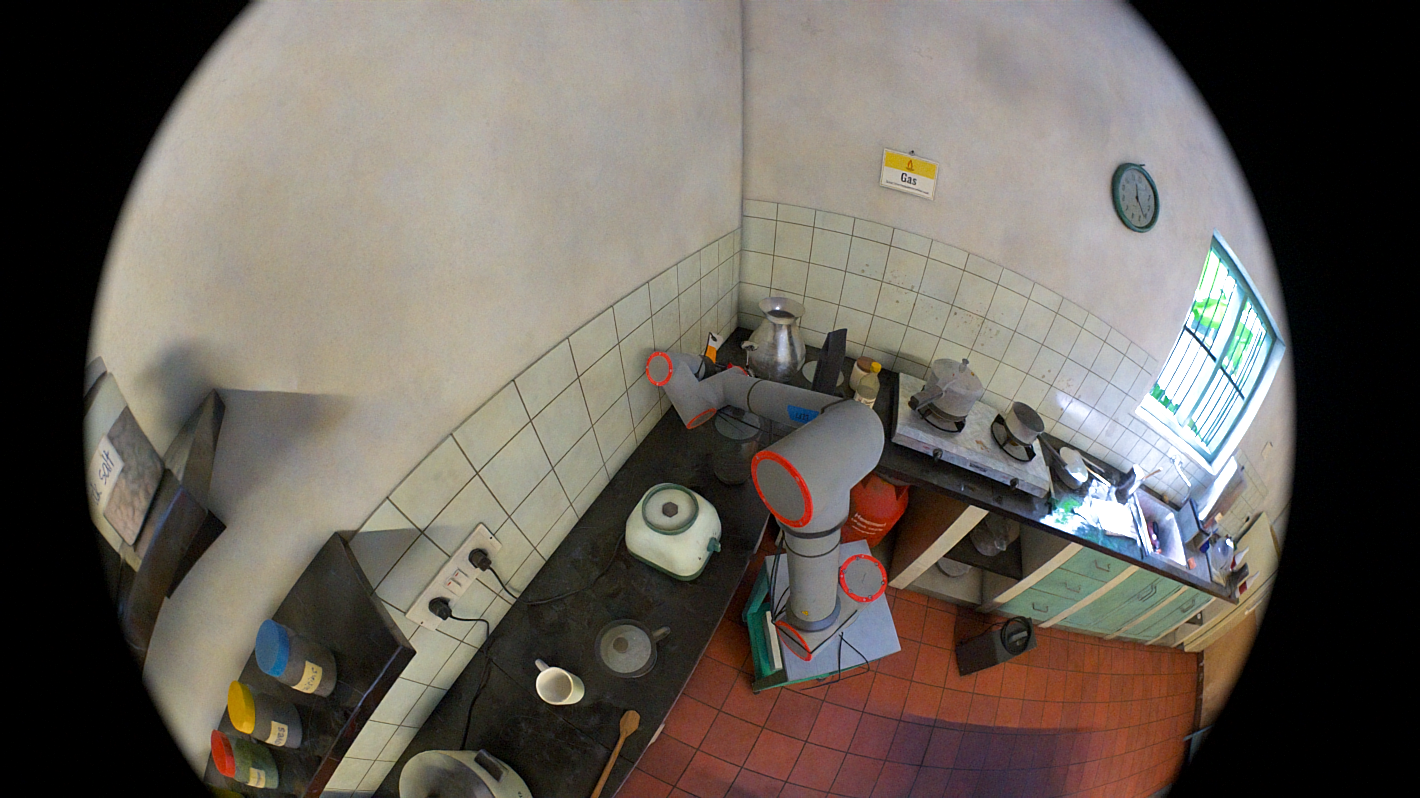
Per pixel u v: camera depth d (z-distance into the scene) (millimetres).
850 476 432
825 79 751
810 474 405
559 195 517
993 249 838
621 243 721
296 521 249
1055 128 404
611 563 821
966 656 1054
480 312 475
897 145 804
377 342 332
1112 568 645
